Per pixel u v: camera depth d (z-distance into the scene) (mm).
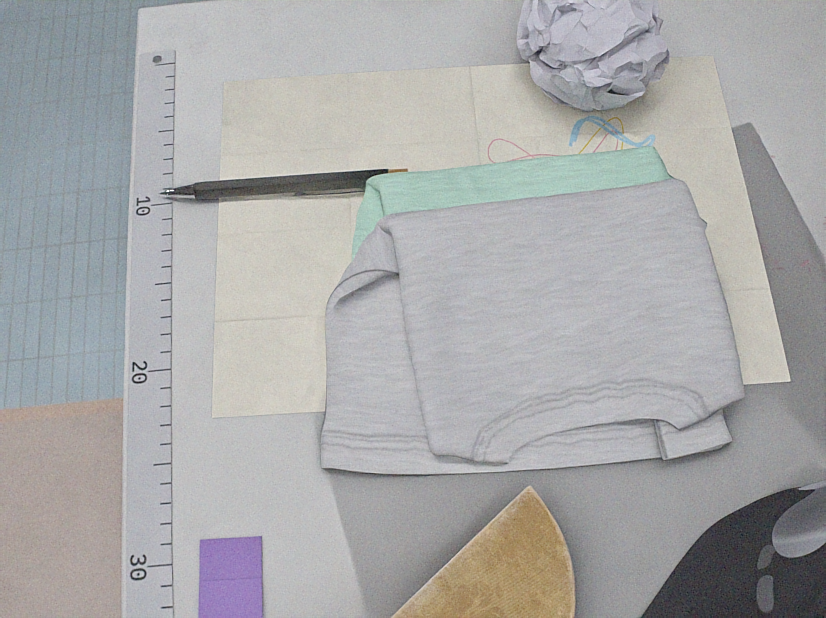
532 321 462
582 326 461
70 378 1415
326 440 453
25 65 1665
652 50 488
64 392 1406
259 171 523
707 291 458
